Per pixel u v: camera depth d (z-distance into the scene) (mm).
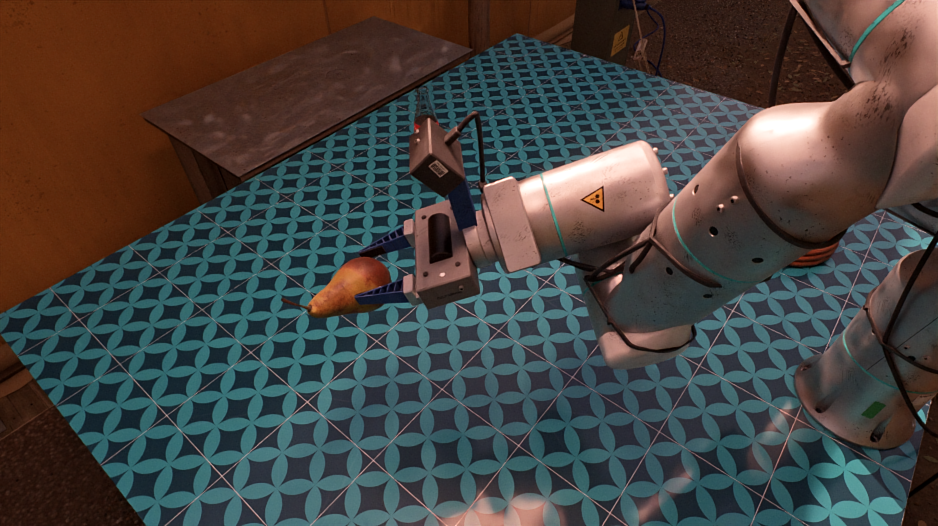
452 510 711
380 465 755
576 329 922
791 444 773
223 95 1557
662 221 487
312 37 2158
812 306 954
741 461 755
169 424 804
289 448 775
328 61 1710
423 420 804
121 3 1604
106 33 1608
